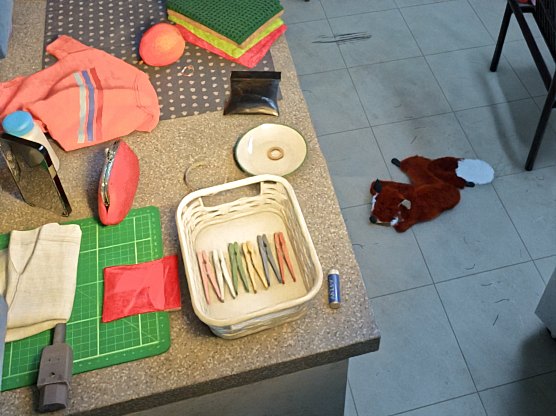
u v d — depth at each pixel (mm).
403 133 2301
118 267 882
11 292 835
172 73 1168
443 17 2771
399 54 2597
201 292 843
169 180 1002
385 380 1695
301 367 835
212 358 810
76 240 906
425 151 2245
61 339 801
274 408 899
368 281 1893
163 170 1015
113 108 1080
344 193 2112
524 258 1959
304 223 872
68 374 772
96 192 983
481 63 2571
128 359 804
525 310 1842
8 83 1135
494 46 2646
